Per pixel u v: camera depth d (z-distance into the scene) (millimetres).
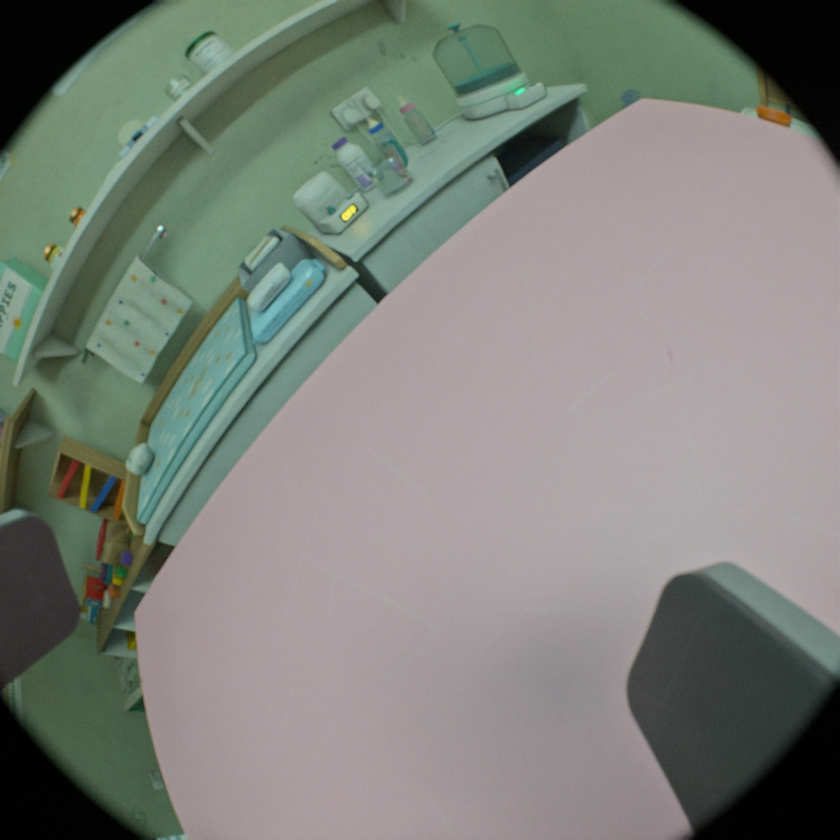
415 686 179
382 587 228
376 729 174
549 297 258
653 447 168
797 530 95
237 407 597
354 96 656
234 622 299
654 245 217
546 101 537
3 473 511
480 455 233
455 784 129
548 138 740
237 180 696
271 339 613
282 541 308
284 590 278
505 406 239
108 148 419
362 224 644
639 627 131
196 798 198
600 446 188
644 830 56
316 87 609
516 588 179
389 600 220
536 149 738
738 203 175
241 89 517
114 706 1091
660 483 158
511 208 346
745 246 163
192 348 896
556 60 759
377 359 347
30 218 370
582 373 215
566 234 279
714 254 180
